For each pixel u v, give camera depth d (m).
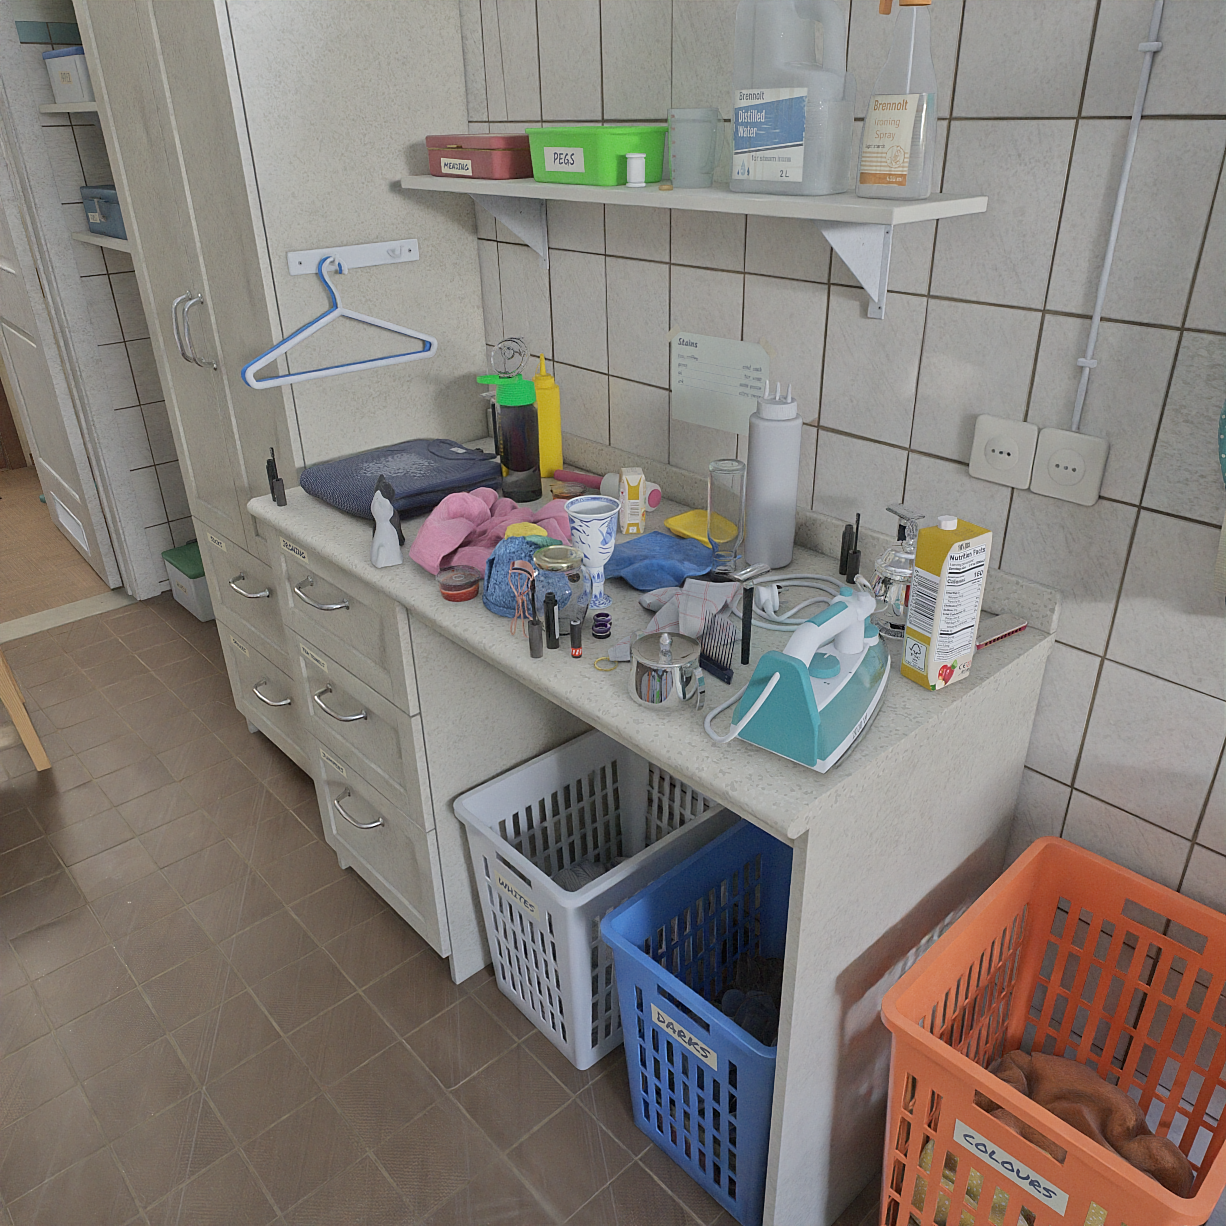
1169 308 1.074
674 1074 1.456
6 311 3.414
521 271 1.872
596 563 1.341
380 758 1.781
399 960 1.959
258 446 1.957
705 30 1.397
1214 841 1.230
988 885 1.458
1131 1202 0.948
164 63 1.711
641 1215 1.500
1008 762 1.342
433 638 1.580
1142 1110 1.368
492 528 1.520
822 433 1.473
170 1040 1.800
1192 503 1.120
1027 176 1.138
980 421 1.267
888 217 1.064
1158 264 1.068
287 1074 1.731
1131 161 1.051
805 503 1.541
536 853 1.868
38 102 2.785
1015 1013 1.465
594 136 1.391
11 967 1.959
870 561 1.460
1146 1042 1.332
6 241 3.036
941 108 1.186
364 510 1.645
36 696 2.878
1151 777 1.264
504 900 1.697
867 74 1.241
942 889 1.330
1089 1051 1.404
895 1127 1.174
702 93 1.435
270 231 1.663
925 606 1.125
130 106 1.881
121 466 3.243
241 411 1.964
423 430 1.996
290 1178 1.561
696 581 1.406
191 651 3.104
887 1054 1.399
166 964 1.959
